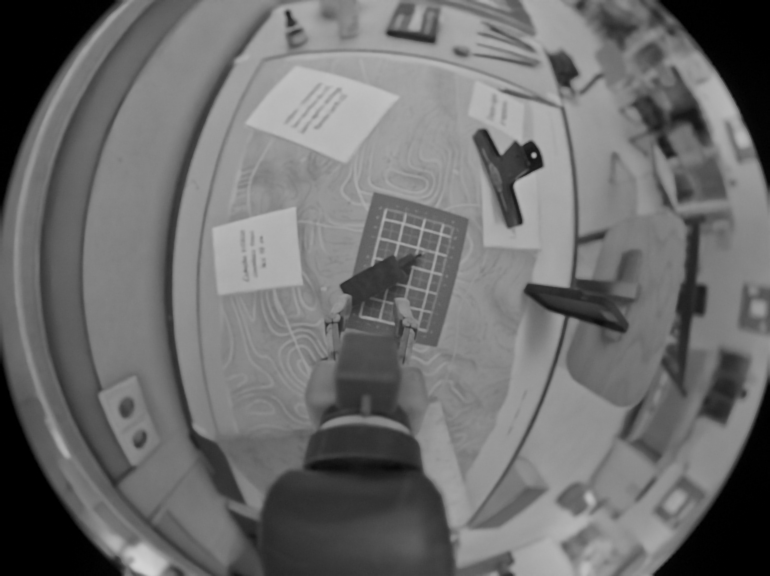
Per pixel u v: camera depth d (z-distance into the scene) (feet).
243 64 0.745
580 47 2.901
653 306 0.548
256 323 0.895
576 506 3.459
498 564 0.353
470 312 0.928
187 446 0.876
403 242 0.884
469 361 0.948
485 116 0.849
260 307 0.890
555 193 0.897
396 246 0.884
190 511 0.608
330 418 0.236
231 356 0.904
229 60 0.730
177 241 0.838
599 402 3.953
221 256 0.859
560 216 0.908
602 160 3.350
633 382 0.544
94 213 0.329
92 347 0.347
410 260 0.762
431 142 0.857
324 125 0.829
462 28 0.770
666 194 1.986
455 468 0.947
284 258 0.875
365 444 0.181
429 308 0.911
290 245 0.871
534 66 0.790
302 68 0.781
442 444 0.923
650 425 3.415
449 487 0.965
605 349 0.790
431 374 0.946
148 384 0.682
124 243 0.541
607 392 0.680
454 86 0.828
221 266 0.863
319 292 0.895
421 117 0.843
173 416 0.831
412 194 0.876
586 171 3.363
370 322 0.906
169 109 0.536
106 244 0.430
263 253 0.870
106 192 0.367
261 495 0.937
